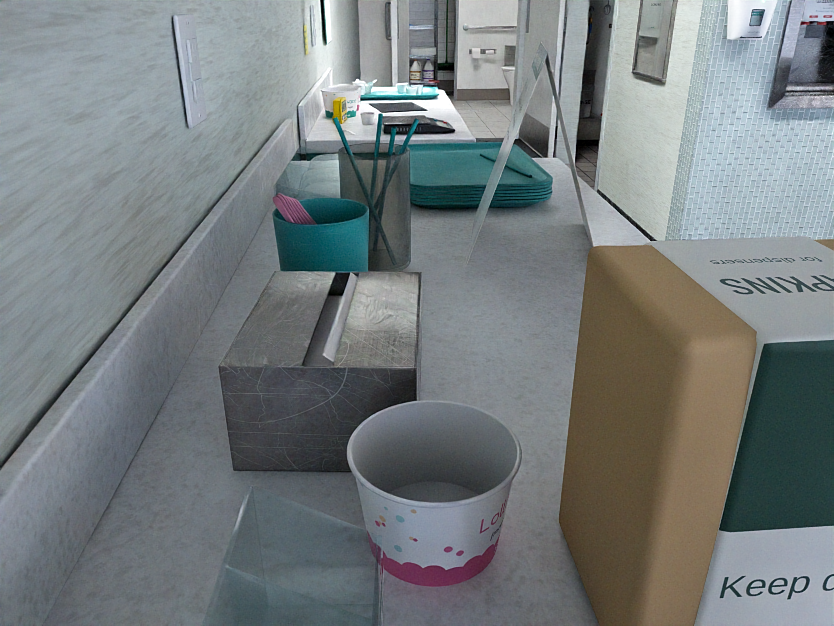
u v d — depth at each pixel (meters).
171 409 0.582
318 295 0.579
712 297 0.301
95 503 0.449
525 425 0.558
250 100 1.103
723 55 2.868
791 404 0.274
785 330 0.268
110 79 0.541
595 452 0.359
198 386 0.617
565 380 0.624
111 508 0.469
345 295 0.574
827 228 3.218
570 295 0.803
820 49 3.142
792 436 0.281
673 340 0.271
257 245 0.971
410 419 0.461
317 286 0.598
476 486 0.465
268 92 1.275
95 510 0.449
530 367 0.646
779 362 0.265
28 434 0.407
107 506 0.471
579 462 0.389
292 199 0.716
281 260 0.755
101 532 0.448
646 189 3.602
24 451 0.380
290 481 0.494
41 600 0.378
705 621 0.324
